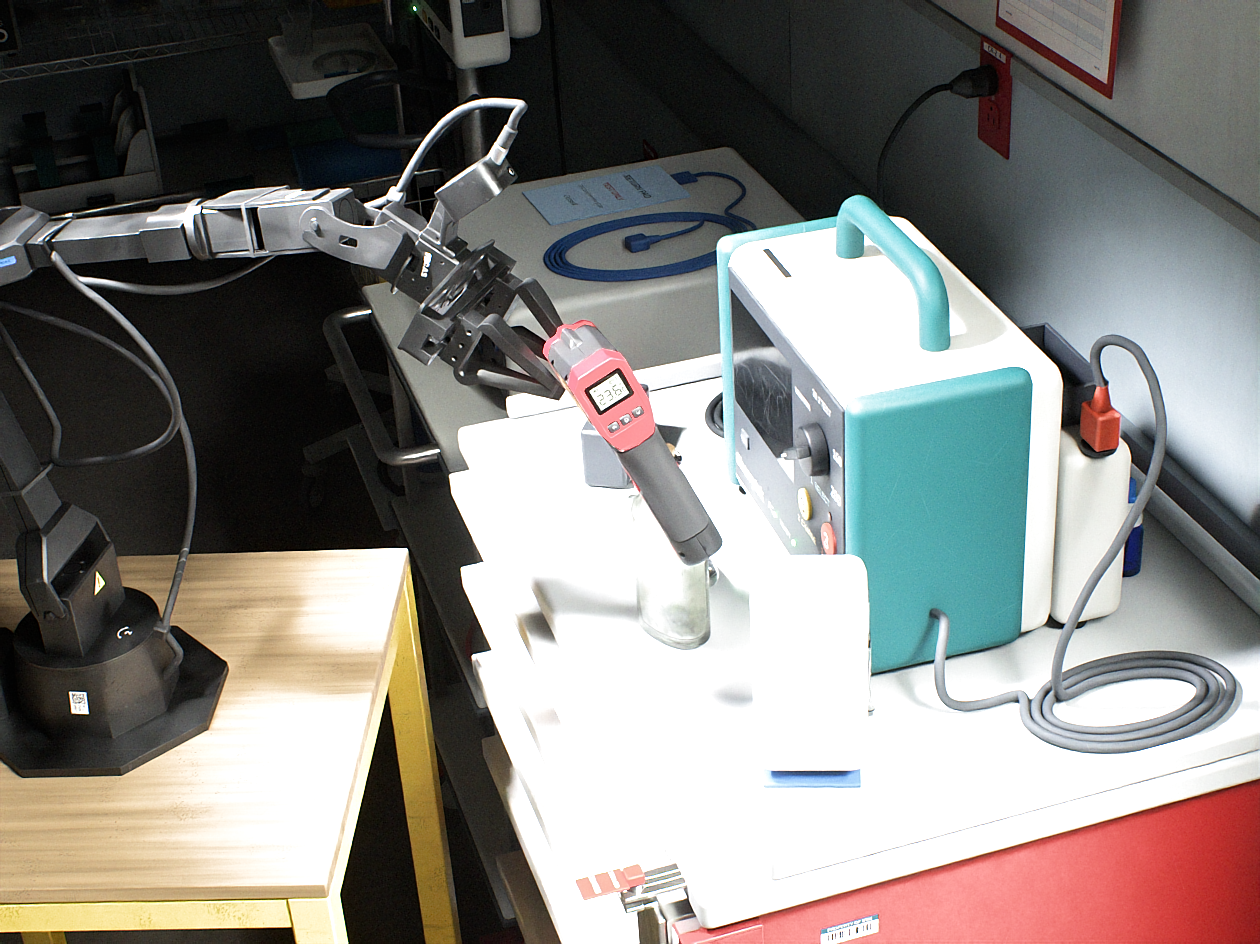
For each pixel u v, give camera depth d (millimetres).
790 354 1596
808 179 2652
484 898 2840
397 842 2952
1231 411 1803
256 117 5036
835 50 2526
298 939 1595
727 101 2904
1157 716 1544
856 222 1632
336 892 1600
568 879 1802
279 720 1744
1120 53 1862
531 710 1832
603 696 1606
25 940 2211
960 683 1594
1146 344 1925
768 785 1497
